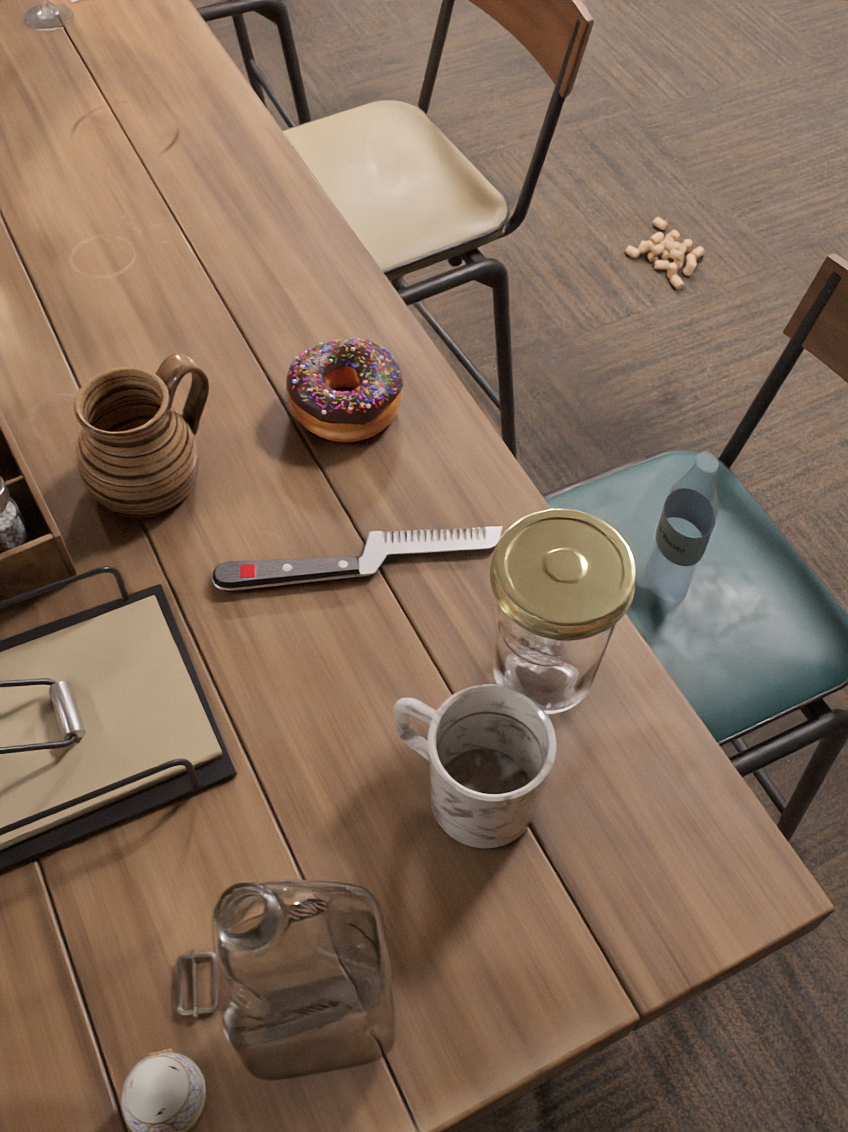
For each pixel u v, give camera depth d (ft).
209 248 3.771
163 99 4.237
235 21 7.979
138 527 3.117
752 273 8.227
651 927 2.520
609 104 9.370
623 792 2.700
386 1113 2.297
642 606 4.013
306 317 3.594
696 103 9.399
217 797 2.675
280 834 2.628
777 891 2.571
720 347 7.793
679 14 10.161
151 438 2.940
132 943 2.480
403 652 2.907
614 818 2.663
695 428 7.370
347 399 3.191
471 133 9.115
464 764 2.709
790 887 2.577
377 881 2.568
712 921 2.530
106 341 3.518
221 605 2.978
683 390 7.559
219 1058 2.351
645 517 4.263
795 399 7.531
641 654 2.916
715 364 7.701
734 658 3.931
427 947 2.486
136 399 3.109
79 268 3.704
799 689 3.912
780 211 8.629
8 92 4.245
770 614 4.036
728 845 2.630
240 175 3.991
